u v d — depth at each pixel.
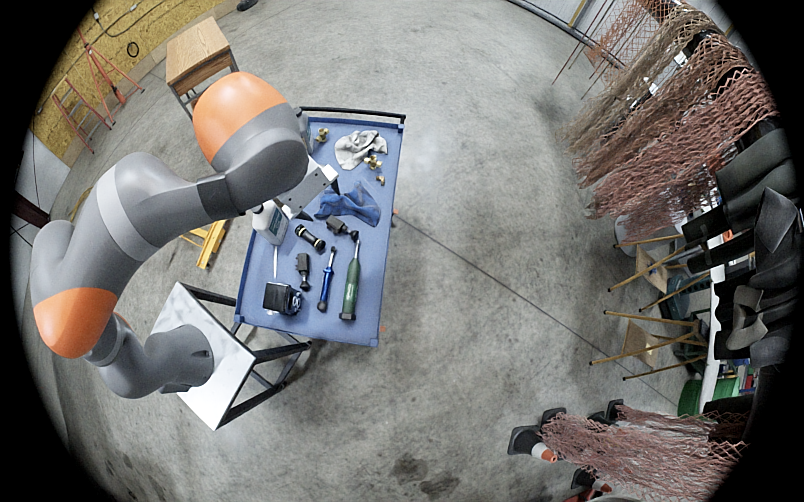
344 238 0.940
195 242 1.670
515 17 3.576
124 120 1.947
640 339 1.489
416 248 1.870
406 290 1.773
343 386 1.530
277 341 1.561
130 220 0.176
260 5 2.979
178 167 1.839
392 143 1.092
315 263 0.901
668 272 2.163
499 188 2.116
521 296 1.853
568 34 3.832
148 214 0.191
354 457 1.375
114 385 0.284
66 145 1.287
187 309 0.747
